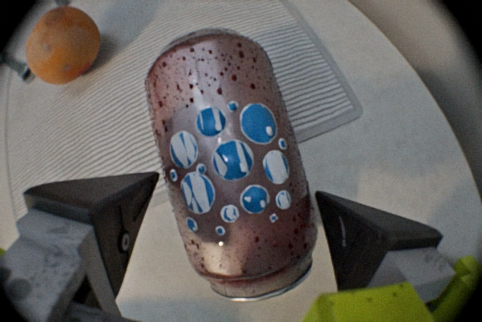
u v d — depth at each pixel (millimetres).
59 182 57
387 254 51
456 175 149
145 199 88
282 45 160
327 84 156
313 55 159
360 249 65
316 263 145
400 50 180
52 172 153
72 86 162
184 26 165
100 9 174
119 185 68
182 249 148
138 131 154
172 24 166
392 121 156
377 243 56
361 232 67
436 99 173
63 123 158
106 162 152
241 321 141
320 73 157
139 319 142
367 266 58
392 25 166
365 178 151
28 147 157
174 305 143
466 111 140
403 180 150
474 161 155
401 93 159
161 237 149
